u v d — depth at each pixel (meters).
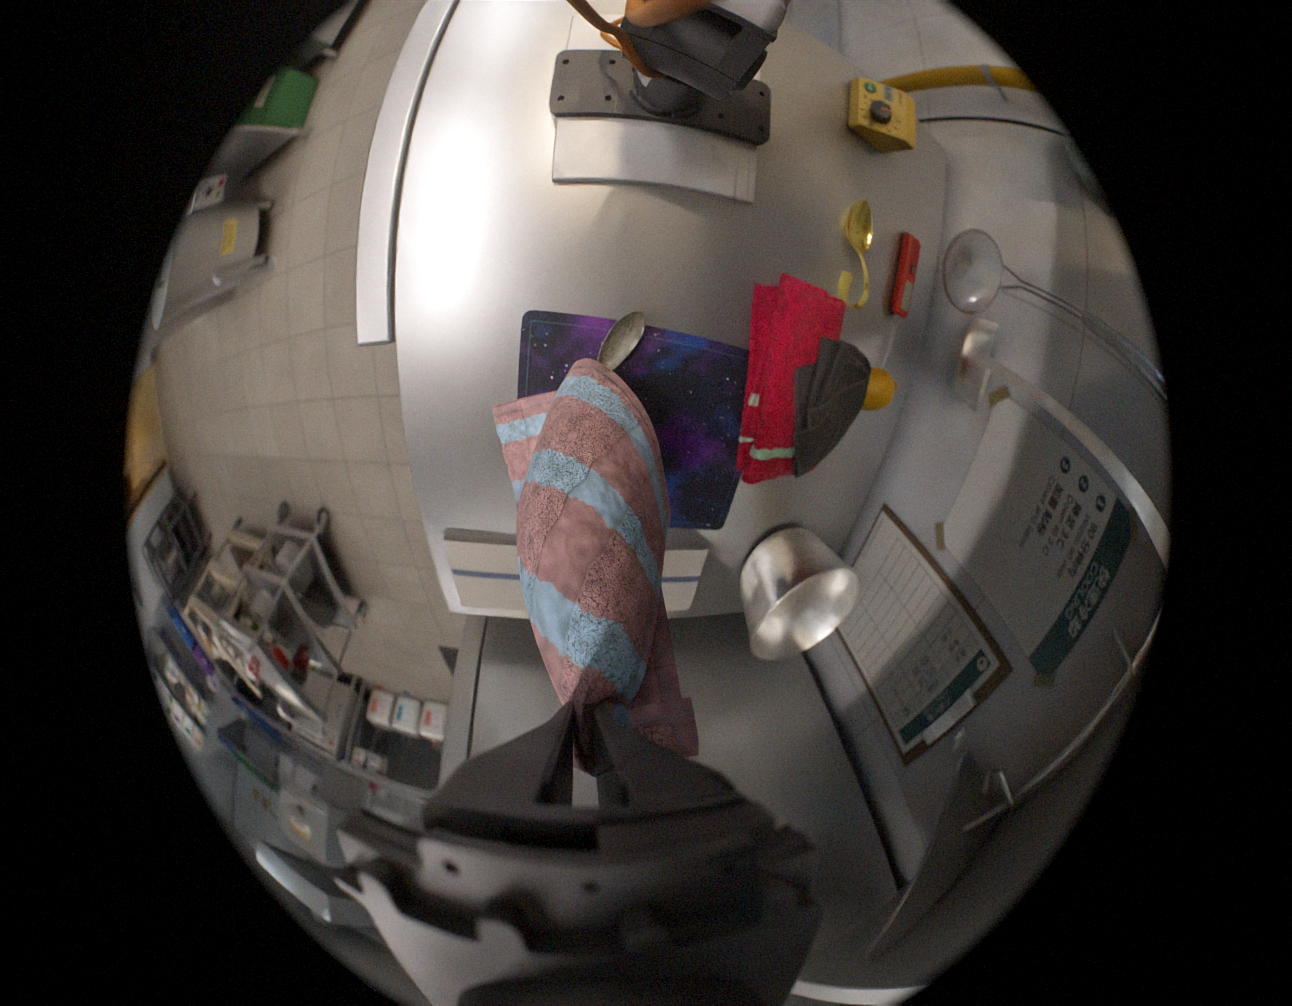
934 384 0.340
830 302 0.266
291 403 0.922
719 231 0.257
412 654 1.907
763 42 0.066
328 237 0.661
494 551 0.377
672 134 0.197
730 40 0.074
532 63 0.140
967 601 0.271
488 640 0.490
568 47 0.132
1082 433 0.087
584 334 0.286
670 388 0.326
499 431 0.310
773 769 0.381
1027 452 0.194
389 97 0.109
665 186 0.227
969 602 0.268
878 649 0.412
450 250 0.221
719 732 0.432
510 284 0.252
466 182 0.193
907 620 0.366
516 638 0.508
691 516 0.412
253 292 0.555
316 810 0.769
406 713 2.095
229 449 0.819
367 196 0.165
